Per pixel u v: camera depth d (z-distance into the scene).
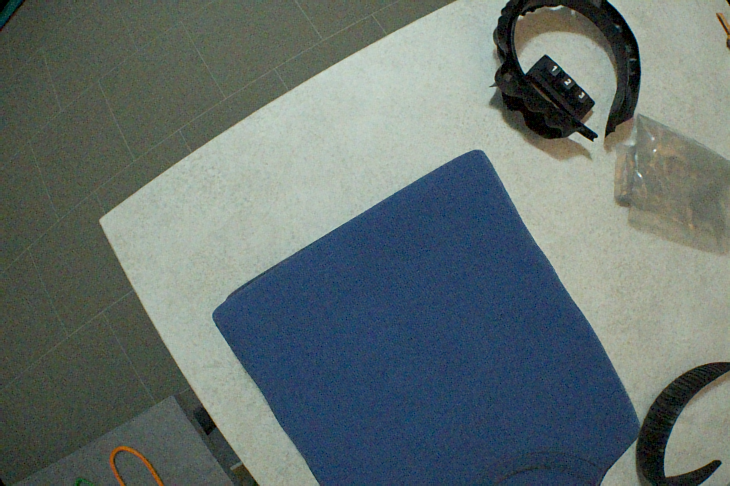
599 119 0.492
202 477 0.481
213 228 0.490
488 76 0.494
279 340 0.426
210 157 0.492
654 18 0.496
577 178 0.490
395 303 0.432
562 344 0.424
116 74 1.310
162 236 0.490
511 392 0.425
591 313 0.485
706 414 0.479
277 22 1.312
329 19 1.311
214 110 1.304
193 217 0.490
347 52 1.307
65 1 1.324
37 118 1.309
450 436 0.423
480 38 0.495
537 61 0.480
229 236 0.490
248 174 0.492
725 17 0.497
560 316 0.422
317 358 0.428
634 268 0.486
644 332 0.484
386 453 0.424
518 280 0.426
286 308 0.425
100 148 1.303
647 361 0.483
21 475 1.267
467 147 0.491
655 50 0.495
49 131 1.306
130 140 1.303
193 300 0.488
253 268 0.488
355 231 0.426
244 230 0.490
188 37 1.312
